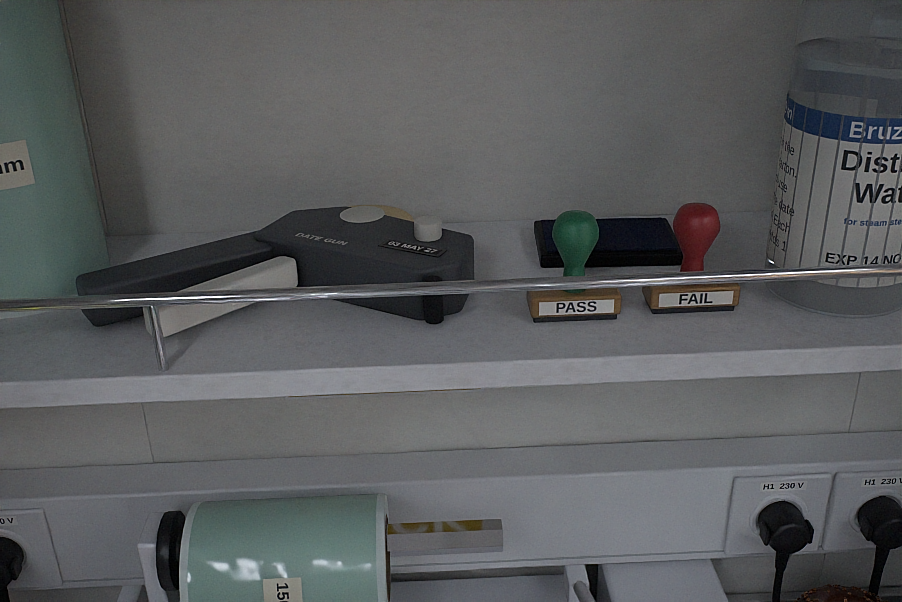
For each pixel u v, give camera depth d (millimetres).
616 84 700
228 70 685
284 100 696
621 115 711
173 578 712
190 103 695
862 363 554
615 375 552
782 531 787
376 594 695
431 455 829
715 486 809
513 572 905
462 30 679
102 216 731
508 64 691
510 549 832
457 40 682
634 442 843
